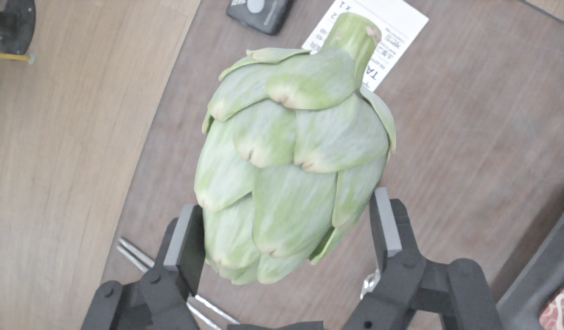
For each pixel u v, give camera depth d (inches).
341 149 5.36
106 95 56.51
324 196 5.49
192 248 6.13
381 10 12.44
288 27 13.89
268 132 5.16
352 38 6.38
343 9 12.98
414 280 4.62
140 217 18.02
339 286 14.28
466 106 11.76
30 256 72.05
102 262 61.59
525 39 10.71
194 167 16.33
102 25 55.51
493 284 11.96
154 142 17.09
